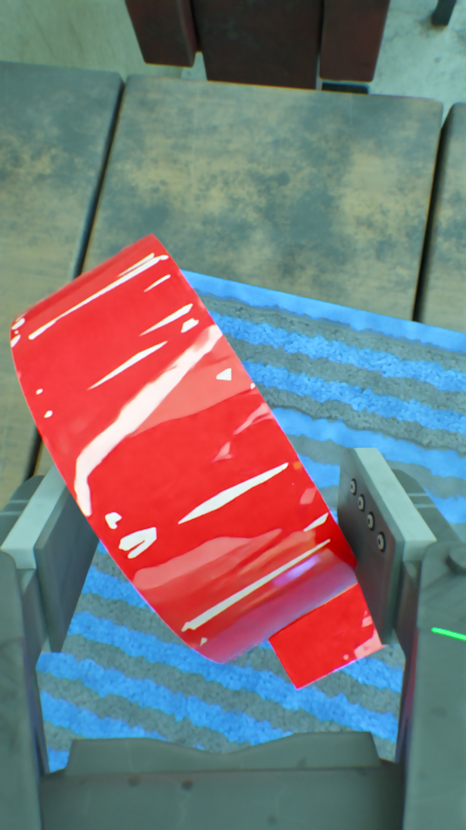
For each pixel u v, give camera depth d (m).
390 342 0.193
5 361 0.212
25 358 0.101
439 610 0.068
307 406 0.193
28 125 0.229
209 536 0.092
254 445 0.090
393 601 0.088
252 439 0.090
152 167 0.219
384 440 0.188
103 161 0.225
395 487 0.098
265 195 0.212
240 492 0.091
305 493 0.093
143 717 0.181
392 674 0.175
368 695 0.175
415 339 0.192
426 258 0.204
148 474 0.090
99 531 0.090
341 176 0.210
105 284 0.106
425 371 0.190
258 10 0.356
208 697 0.180
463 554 0.076
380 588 0.091
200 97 0.222
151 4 0.349
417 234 0.203
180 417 0.090
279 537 0.095
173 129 0.221
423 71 1.142
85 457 0.090
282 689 0.178
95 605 0.189
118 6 0.845
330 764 0.052
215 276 0.209
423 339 0.192
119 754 0.053
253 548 0.094
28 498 0.103
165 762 0.052
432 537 0.084
